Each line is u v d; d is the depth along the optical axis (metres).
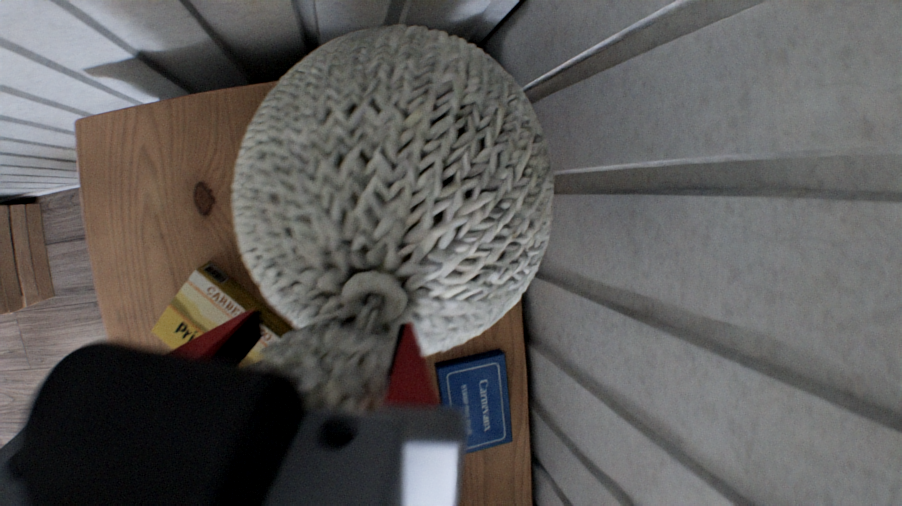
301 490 0.053
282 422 0.058
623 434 0.293
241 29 0.340
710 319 0.209
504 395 0.430
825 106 0.122
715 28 0.167
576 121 0.310
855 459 0.113
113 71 0.351
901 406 0.099
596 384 0.342
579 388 0.360
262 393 0.051
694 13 0.184
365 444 0.064
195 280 0.325
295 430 0.064
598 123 0.282
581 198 0.321
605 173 0.295
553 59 0.326
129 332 0.352
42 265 1.016
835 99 0.116
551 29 0.319
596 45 0.266
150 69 0.376
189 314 0.325
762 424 0.166
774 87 0.143
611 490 0.317
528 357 0.476
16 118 0.389
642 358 0.265
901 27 0.082
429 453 0.082
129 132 0.336
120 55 0.320
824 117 0.123
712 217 0.193
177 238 0.357
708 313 0.202
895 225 0.100
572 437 0.396
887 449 0.099
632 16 0.223
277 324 0.367
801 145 0.136
